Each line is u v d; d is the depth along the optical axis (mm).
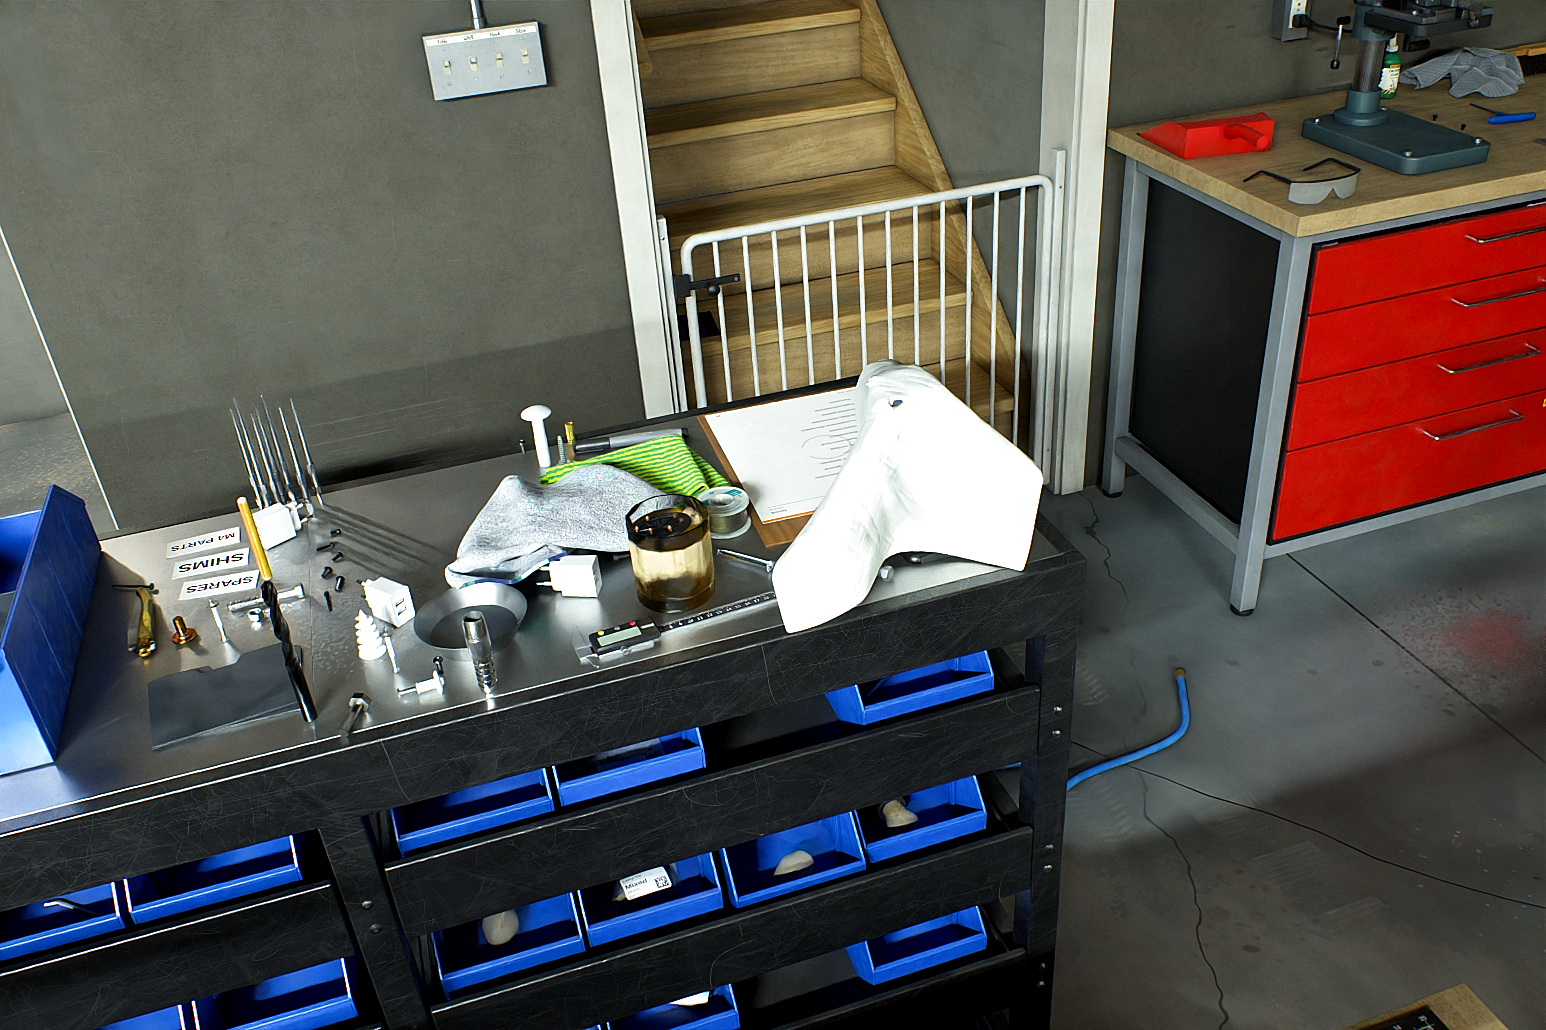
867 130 3628
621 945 1451
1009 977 1616
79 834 1096
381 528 1453
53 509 1310
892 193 3487
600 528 1348
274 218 2343
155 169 2241
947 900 1504
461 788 1200
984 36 3092
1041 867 1532
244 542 1448
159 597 1364
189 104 2209
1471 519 3020
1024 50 2923
